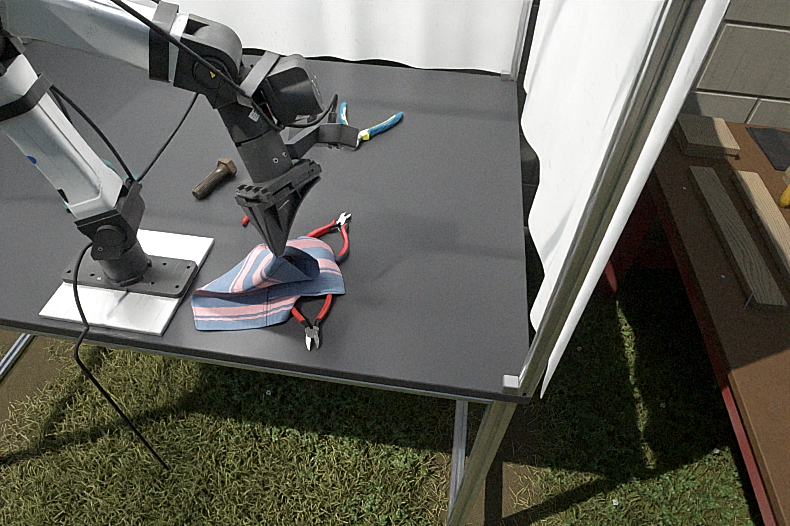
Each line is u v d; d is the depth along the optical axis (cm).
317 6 123.0
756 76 139.8
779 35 130.9
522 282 78.3
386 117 111.2
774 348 90.6
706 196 118.7
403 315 73.3
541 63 95.2
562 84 86.1
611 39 56.7
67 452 147.1
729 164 131.8
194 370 162.5
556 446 150.1
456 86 122.1
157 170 96.1
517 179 96.6
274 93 57.1
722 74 140.8
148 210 88.0
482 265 80.6
